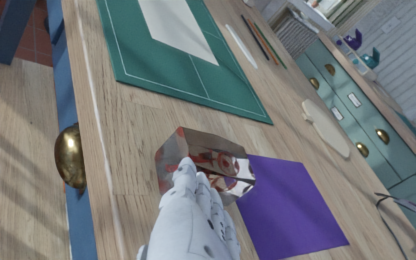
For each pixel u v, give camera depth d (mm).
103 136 288
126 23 443
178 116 384
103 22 406
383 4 2324
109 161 274
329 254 403
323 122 734
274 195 407
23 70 1177
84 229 352
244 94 550
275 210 387
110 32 401
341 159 668
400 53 2201
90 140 299
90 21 394
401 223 652
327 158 618
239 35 772
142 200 269
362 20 2420
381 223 582
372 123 1749
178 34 532
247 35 819
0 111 1012
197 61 513
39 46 1641
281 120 591
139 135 319
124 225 243
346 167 655
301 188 467
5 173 899
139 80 374
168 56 460
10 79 1115
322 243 407
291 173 478
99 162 278
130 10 476
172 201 161
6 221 824
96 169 280
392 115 1645
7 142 961
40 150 1014
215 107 452
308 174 514
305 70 2112
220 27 716
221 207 239
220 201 246
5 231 808
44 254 831
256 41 833
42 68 1244
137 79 373
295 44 4303
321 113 772
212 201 222
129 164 286
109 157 276
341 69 1929
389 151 1665
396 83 2189
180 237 127
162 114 366
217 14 767
